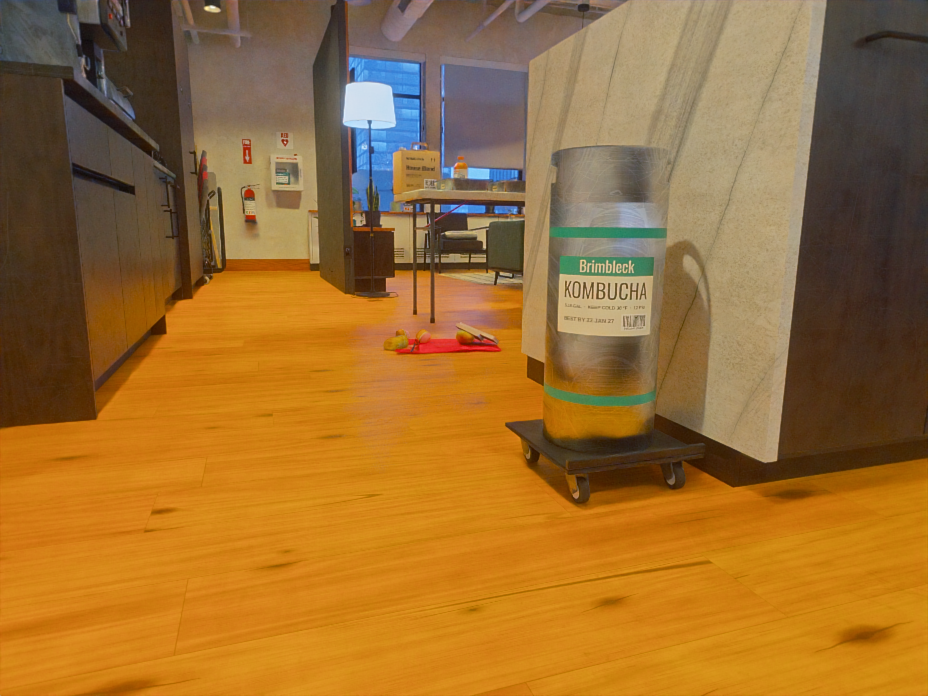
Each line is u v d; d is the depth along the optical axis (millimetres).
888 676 731
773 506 1182
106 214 1916
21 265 1558
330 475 1309
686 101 1316
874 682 721
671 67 1357
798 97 1050
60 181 1555
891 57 1119
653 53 1414
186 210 4509
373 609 847
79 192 1627
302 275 7179
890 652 773
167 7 4247
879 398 1263
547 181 1946
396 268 8372
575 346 1201
